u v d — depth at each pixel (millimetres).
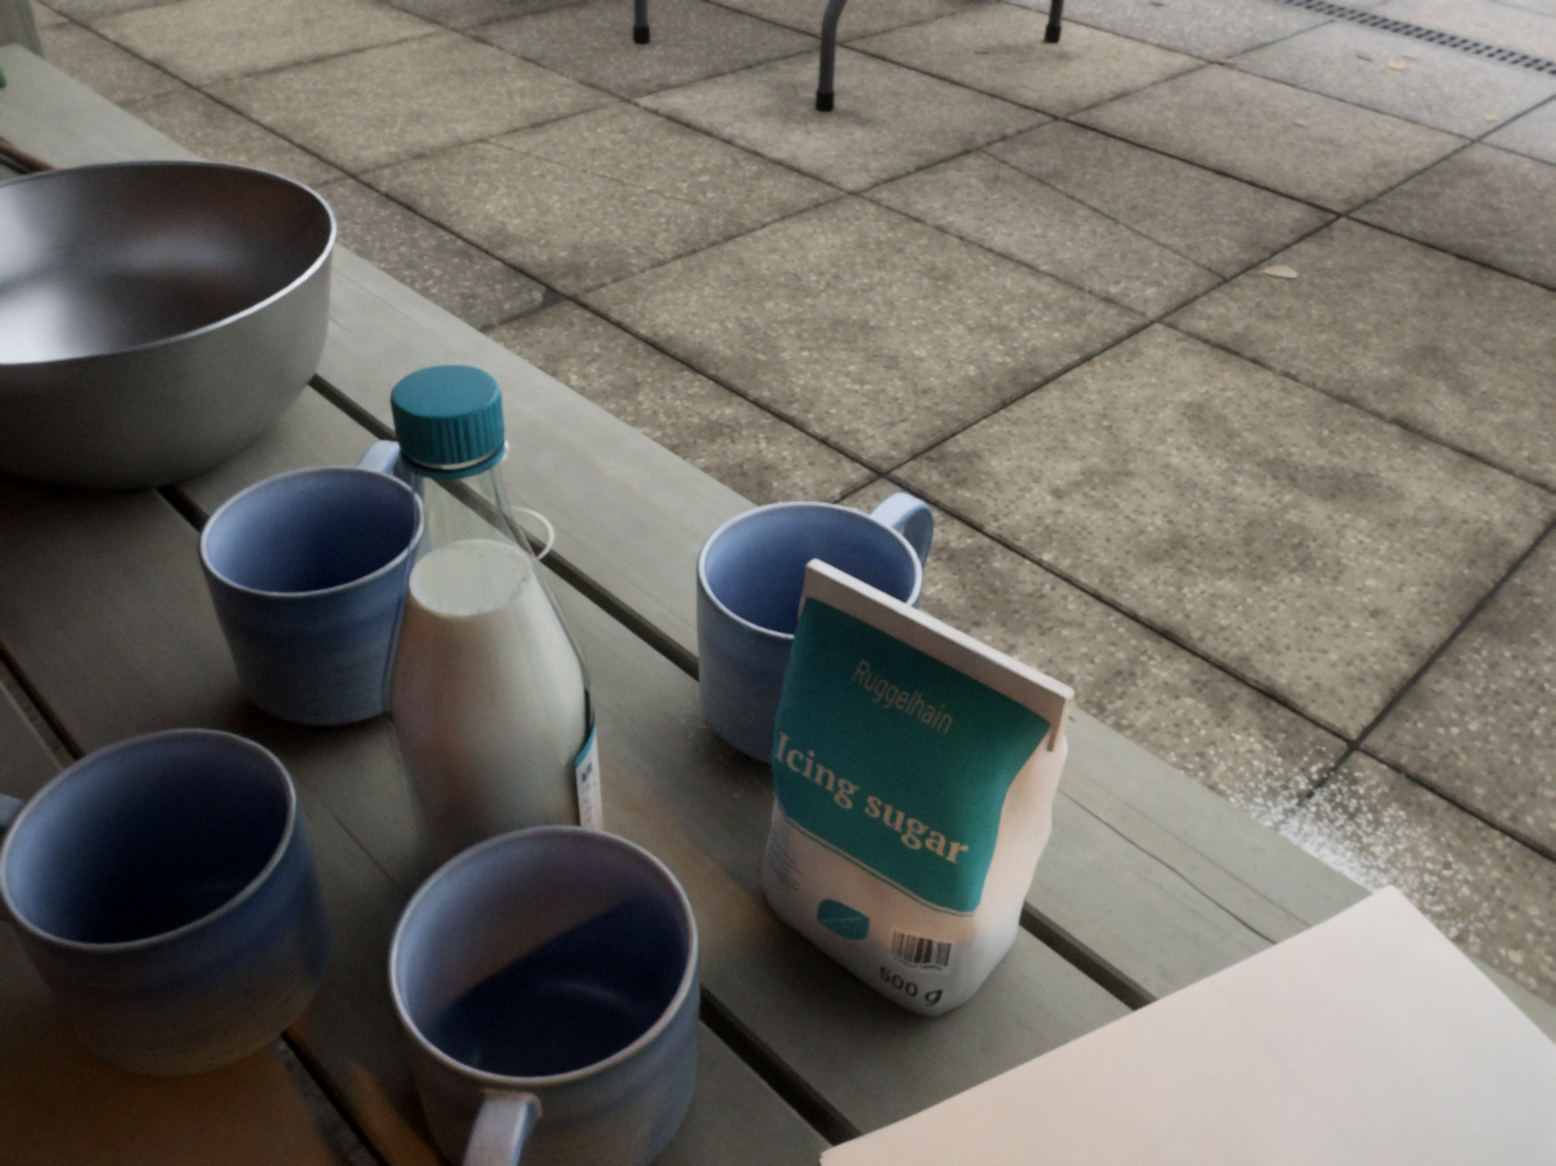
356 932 483
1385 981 360
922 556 594
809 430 1332
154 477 669
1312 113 2183
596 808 481
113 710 567
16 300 753
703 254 1644
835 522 560
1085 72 2300
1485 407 1424
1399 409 1412
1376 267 1702
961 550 1180
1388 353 1513
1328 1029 347
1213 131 2087
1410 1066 339
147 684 581
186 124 1942
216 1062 417
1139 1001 480
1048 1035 461
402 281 1556
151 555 653
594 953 450
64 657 592
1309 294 1628
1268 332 1541
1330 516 1246
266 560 572
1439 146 2087
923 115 2083
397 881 502
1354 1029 347
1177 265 1680
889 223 1742
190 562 650
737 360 1435
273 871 397
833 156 1926
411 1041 354
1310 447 1342
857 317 1526
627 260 1623
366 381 793
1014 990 475
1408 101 2263
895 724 405
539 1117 355
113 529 668
